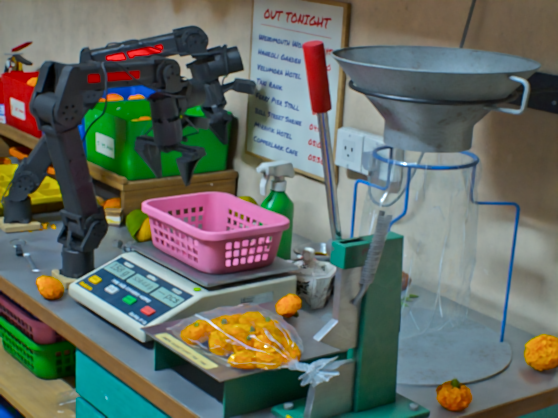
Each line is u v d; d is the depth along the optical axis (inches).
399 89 66.72
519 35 77.09
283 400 66.69
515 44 77.49
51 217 102.48
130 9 120.26
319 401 63.43
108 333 76.09
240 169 107.35
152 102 86.86
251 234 76.54
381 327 64.18
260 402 65.64
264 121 102.04
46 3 136.78
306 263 82.59
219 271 76.78
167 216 78.45
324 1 92.75
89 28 128.54
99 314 77.55
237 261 79.49
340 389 64.15
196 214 84.79
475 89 66.09
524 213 78.97
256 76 102.08
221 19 106.42
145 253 81.18
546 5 74.85
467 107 67.63
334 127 93.96
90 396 77.06
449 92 66.06
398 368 72.13
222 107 98.73
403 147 70.25
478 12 79.85
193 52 95.19
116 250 93.91
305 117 97.00
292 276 79.62
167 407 67.31
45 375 94.37
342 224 95.82
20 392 92.19
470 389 70.04
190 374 70.19
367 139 89.42
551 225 77.13
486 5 79.15
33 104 80.18
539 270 78.58
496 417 68.12
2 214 101.51
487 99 67.58
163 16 114.93
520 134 78.26
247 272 77.76
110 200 103.70
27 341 93.45
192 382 69.04
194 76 96.69
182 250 78.53
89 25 128.44
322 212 97.85
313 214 98.95
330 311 82.28
